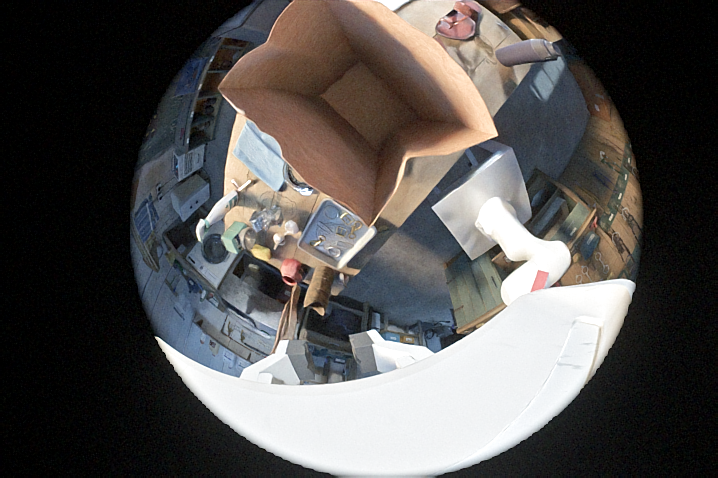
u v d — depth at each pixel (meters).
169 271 0.715
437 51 0.082
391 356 0.057
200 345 0.592
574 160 0.960
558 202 0.882
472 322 1.132
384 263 1.878
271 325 1.249
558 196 0.914
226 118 0.867
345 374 1.613
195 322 0.729
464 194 0.563
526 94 0.782
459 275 1.561
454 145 0.139
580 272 0.677
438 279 2.066
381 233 0.621
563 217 0.988
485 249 0.718
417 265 1.900
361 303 2.416
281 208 0.563
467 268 1.515
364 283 2.102
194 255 0.969
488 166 0.498
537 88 0.699
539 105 0.803
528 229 1.115
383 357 0.059
